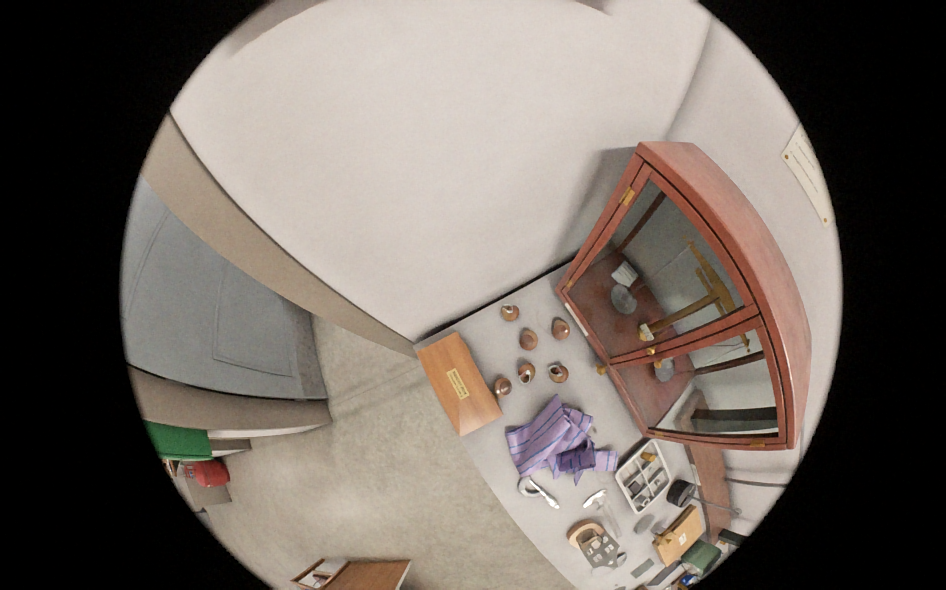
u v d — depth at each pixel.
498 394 0.410
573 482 0.330
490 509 0.832
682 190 0.133
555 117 0.164
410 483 0.904
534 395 0.425
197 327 0.324
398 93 0.094
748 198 0.148
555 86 0.129
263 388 0.608
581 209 0.364
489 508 0.836
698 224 0.132
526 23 0.068
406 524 0.761
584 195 0.325
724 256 0.114
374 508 0.796
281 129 0.067
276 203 0.103
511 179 0.221
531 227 0.334
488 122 0.146
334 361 1.215
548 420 0.341
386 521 0.757
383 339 0.394
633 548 0.188
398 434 1.038
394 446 1.004
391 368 1.207
